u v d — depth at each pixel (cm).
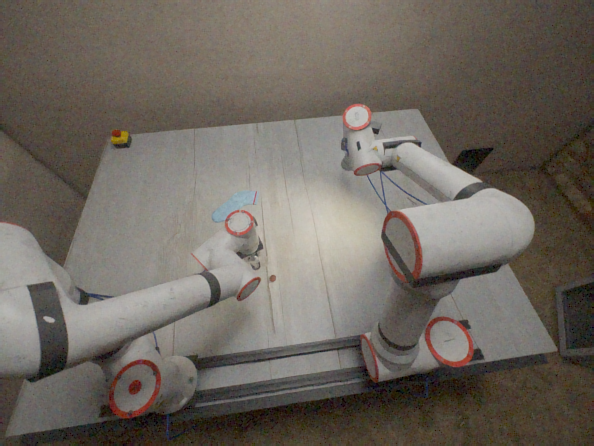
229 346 86.8
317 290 96.3
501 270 99.9
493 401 152.3
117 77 128.6
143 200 117.5
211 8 109.6
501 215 37.1
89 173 180.7
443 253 35.7
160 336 88.5
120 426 76.4
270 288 96.8
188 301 48.5
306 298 94.8
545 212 218.9
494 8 123.1
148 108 144.7
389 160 72.2
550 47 143.5
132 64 124.4
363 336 69.6
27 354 29.7
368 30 124.5
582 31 138.0
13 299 30.7
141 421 77.0
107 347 36.6
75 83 128.6
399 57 137.7
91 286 97.5
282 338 88.0
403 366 60.5
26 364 29.9
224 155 131.5
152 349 68.5
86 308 36.1
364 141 71.1
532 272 192.2
